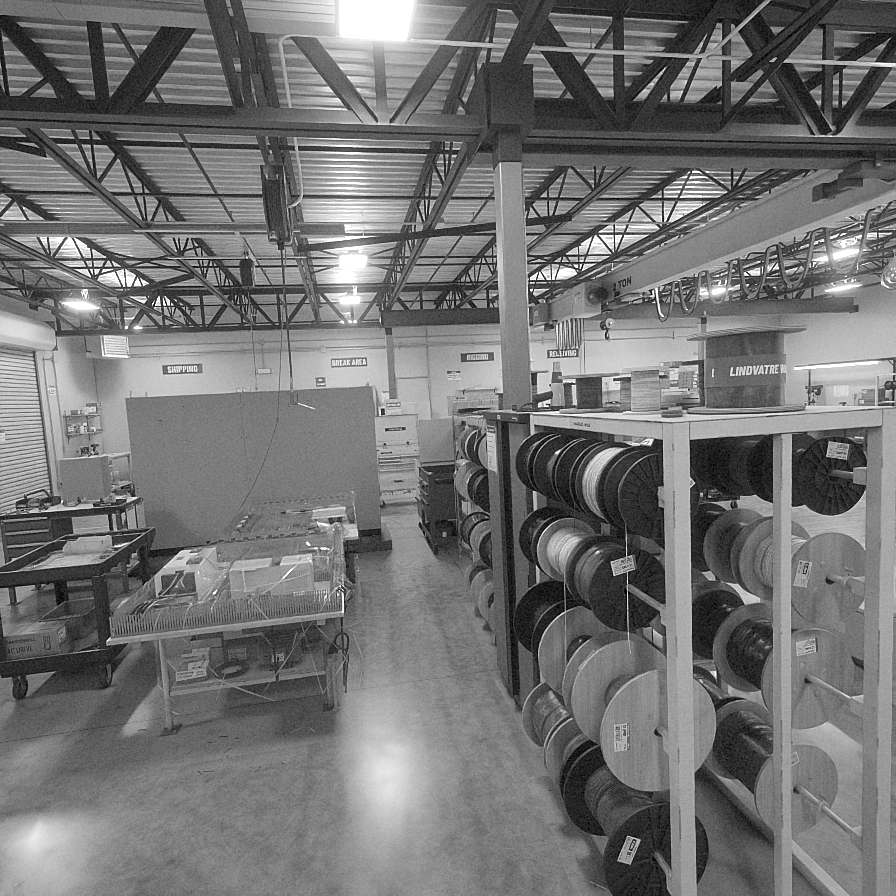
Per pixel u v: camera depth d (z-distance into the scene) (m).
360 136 3.261
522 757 2.755
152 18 2.748
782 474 1.568
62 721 3.318
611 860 1.761
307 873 2.151
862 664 3.457
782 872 1.684
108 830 2.433
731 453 2.153
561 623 2.211
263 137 3.890
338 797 2.548
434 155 5.640
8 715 3.423
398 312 11.596
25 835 2.436
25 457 9.874
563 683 1.963
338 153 5.481
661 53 3.268
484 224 6.099
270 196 4.081
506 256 3.348
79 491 6.245
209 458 6.483
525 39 2.981
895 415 1.608
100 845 2.353
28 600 5.551
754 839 2.201
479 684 3.465
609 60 4.183
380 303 13.440
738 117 3.842
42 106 2.899
